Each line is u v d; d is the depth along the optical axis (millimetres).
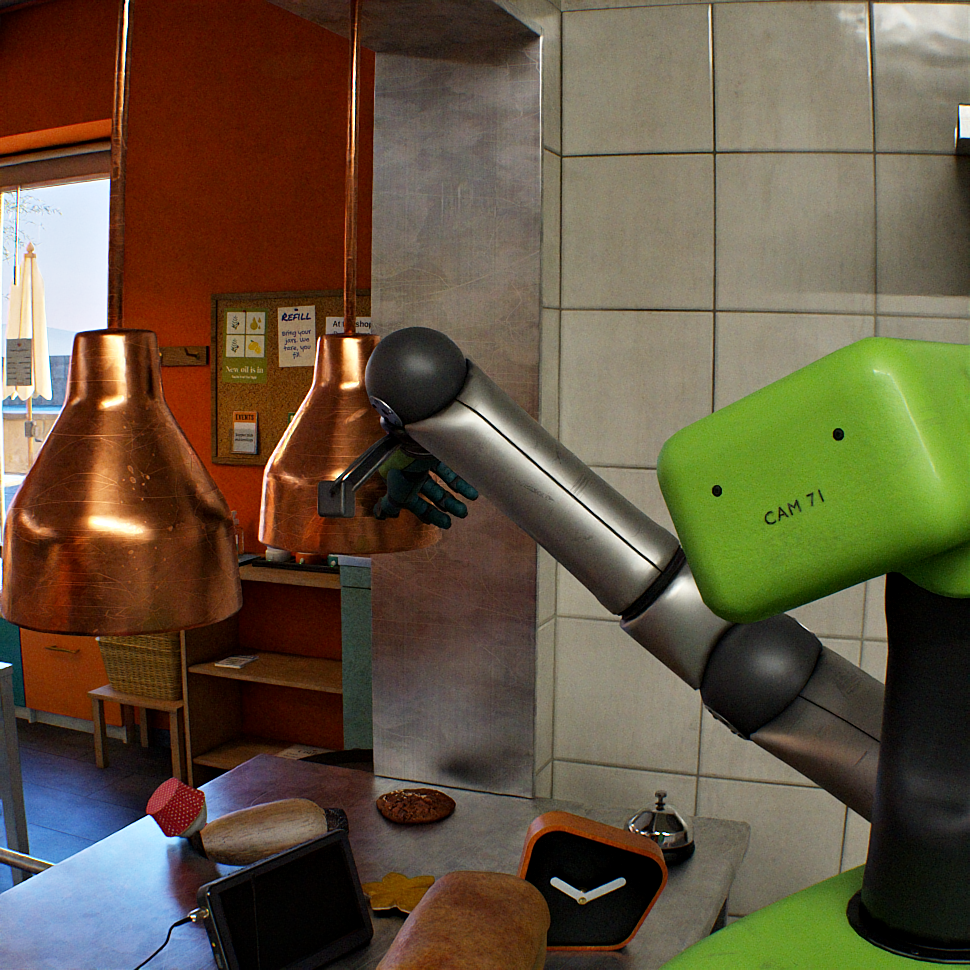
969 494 340
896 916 405
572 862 1080
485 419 831
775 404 364
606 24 1460
